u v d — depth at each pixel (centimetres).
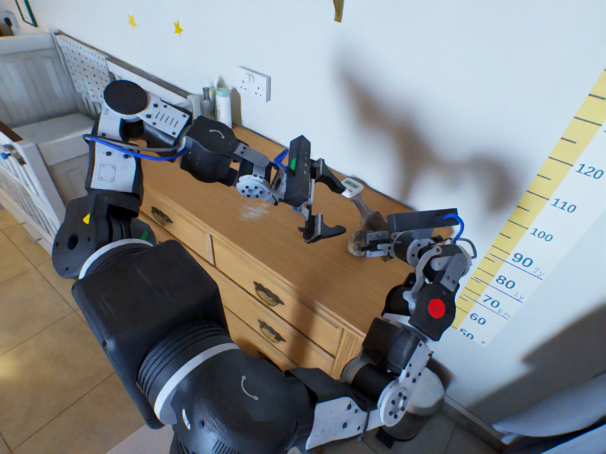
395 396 43.6
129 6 149.1
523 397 120.4
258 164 54.4
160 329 33.2
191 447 28.0
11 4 223.3
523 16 70.9
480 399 134.2
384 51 91.7
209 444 27.0
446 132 92.1
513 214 91.4
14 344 152.5
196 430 27.6
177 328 34.4
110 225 44.3
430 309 46.5
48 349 152.5
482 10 74.6
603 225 80.3
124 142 48.7
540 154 81.1
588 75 69.2
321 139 119.6
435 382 129.3
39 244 197.2
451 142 92.6
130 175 48.2
